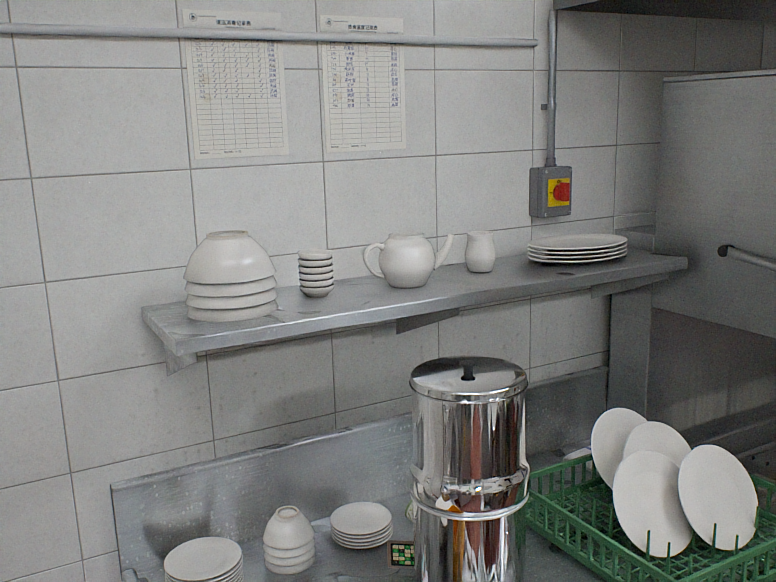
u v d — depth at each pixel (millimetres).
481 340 2027
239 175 1624
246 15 1567
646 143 2193
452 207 1905
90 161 1475
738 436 2287
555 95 1949
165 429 1647
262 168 1646
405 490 1952
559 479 2009
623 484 1636
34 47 1393
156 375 1616
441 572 1371
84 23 1426
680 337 2134
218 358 1676
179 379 1642
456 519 1328
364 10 1694
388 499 1929
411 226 1856
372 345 1864
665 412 2162
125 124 1494
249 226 1656
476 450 1302
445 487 1324
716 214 1829
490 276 1735
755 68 2359
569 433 2205
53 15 1399
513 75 1922
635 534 1601
